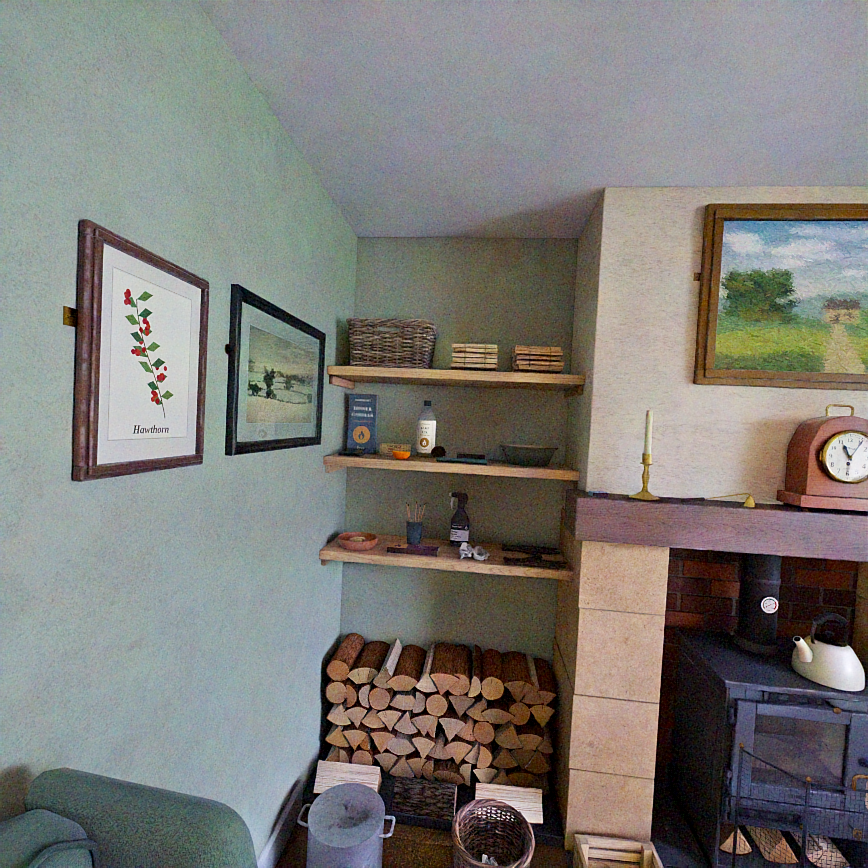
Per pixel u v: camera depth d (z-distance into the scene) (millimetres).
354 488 2173
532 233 2009
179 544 983
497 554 1918
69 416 706
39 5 628
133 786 622
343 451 1919
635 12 925
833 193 1511
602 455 1610
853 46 978
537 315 2062
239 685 1271
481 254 2083
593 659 1625
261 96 1219
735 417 1560
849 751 1510
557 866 1598
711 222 1528
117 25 755
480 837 1607
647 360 1586
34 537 661
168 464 899
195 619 1054
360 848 1417
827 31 946
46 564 682
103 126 739
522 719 1844
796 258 1515
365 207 1842
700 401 1571
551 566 1759
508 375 1747
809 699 1532
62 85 666
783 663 1702
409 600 2157
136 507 854
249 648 1316
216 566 1127
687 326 1570
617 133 1304
